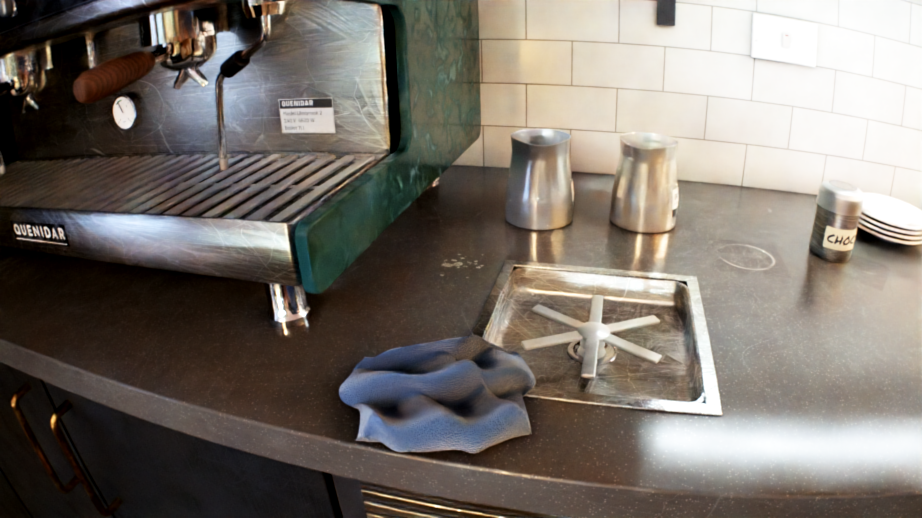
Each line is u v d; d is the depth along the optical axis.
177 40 0.484
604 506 0.357
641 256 0.657
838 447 0.350
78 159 0.726
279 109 0.620
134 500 0.605
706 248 0.673
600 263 0.643
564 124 0.933
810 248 0.658
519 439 0.392
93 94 0.409
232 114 0.638
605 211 0.792
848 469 0.328
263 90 0.615
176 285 0.616
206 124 0.653
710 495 0.332
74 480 0.636
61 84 0.687
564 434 0.394
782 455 0.353
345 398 0.425
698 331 0.504
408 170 0.620
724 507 0.334
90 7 0.426
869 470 0.323
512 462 0.371
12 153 1.048
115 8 0.420
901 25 0.687
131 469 0.566
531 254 0.668
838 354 0.456
